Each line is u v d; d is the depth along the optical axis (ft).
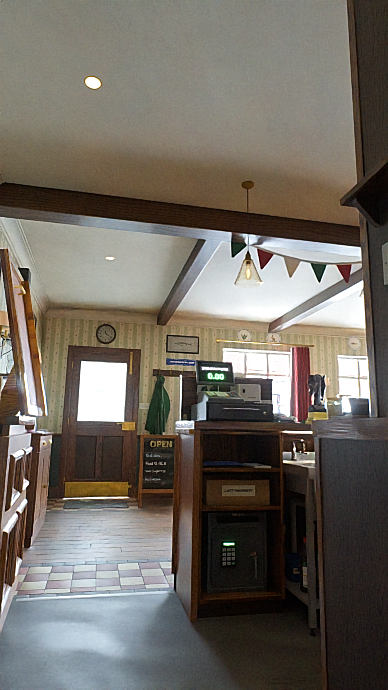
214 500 8.077
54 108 7.850
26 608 7.800
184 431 8.381
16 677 5.661
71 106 7.792
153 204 10.915
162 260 14.852
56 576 9.489
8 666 5.914
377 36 3.282
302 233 11.647
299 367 22.629
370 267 3.195
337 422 3.491
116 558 10.887
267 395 10.092
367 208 3.090
